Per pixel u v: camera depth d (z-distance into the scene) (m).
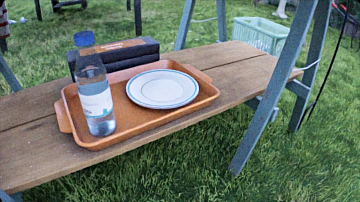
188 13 0.841
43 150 0.394
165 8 3.072
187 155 0.795
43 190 0.596
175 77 0.640
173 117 0.487
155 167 0.745
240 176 0.726
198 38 1.907
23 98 0.542
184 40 0.901
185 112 0.504
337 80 1.375
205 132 0.901
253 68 0.772
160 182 0.673
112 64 0.623
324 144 0.864
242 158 0.687
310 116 1.022
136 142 0.441
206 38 1.919
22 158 0.368
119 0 3.679
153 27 2.168
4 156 0.363
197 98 0.578
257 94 0.640
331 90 1.292
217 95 0.537
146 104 0.508
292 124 0.898
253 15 3.166
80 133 0.438
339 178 0.698
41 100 0.539
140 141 0.446
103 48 0.627
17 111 0.491
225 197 0.654
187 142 0.858
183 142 0.833
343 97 1.217
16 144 0.397
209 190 0.659
